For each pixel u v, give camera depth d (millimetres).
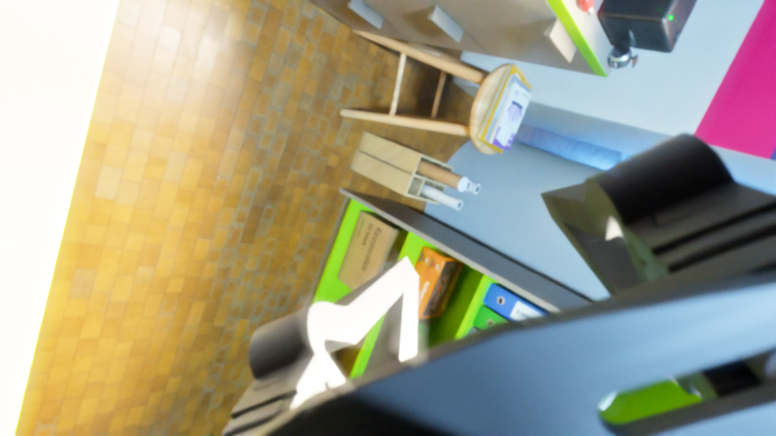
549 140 3159
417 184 1710
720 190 73
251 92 1398
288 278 1859
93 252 1258
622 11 793
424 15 1081
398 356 134
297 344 102
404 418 53
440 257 1624
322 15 1464
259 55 1367
